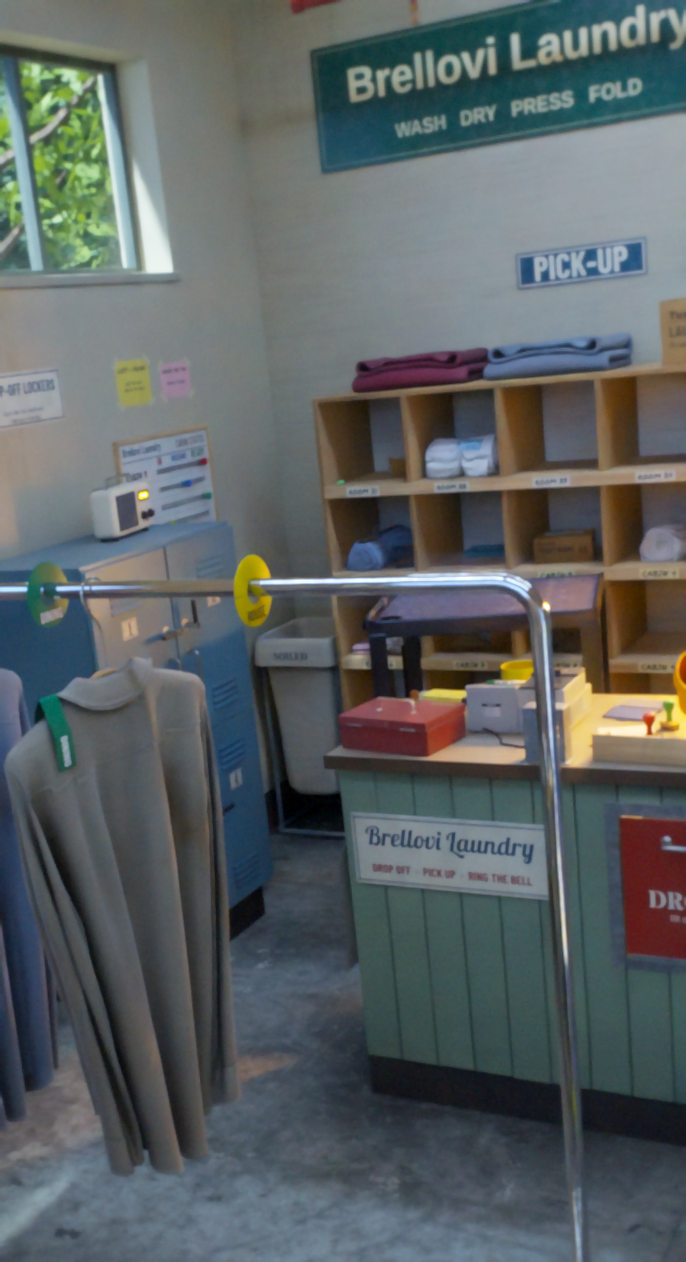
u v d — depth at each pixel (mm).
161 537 4414
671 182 4770
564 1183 3267
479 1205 3222
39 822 1967
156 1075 2122
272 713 5789
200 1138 2228
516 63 4888
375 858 3526
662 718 3473
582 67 4791
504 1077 3537
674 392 4937
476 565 5113
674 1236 3047
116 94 4964
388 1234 3157
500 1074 3536
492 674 5557
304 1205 3297
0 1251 3256
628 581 4983
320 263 5442
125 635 4132
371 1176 3379
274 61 5307
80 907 2014
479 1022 3523
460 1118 3580
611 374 4603
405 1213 3224
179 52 5067
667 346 4541
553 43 4814
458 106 5021
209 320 5291
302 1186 3371
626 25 4691
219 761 4600
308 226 5424
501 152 5007
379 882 3540
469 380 4945
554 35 4805
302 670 5511
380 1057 3701
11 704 2382
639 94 4730
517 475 4885
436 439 5078
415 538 5091
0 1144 3704
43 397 4477
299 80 5282
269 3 5255
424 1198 3271
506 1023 3487
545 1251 3040
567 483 4759
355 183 5289
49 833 1979
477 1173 3343
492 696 3477
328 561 5280
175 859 2159
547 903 3342
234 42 5361
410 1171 3381
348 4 5118
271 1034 4122
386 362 5044
